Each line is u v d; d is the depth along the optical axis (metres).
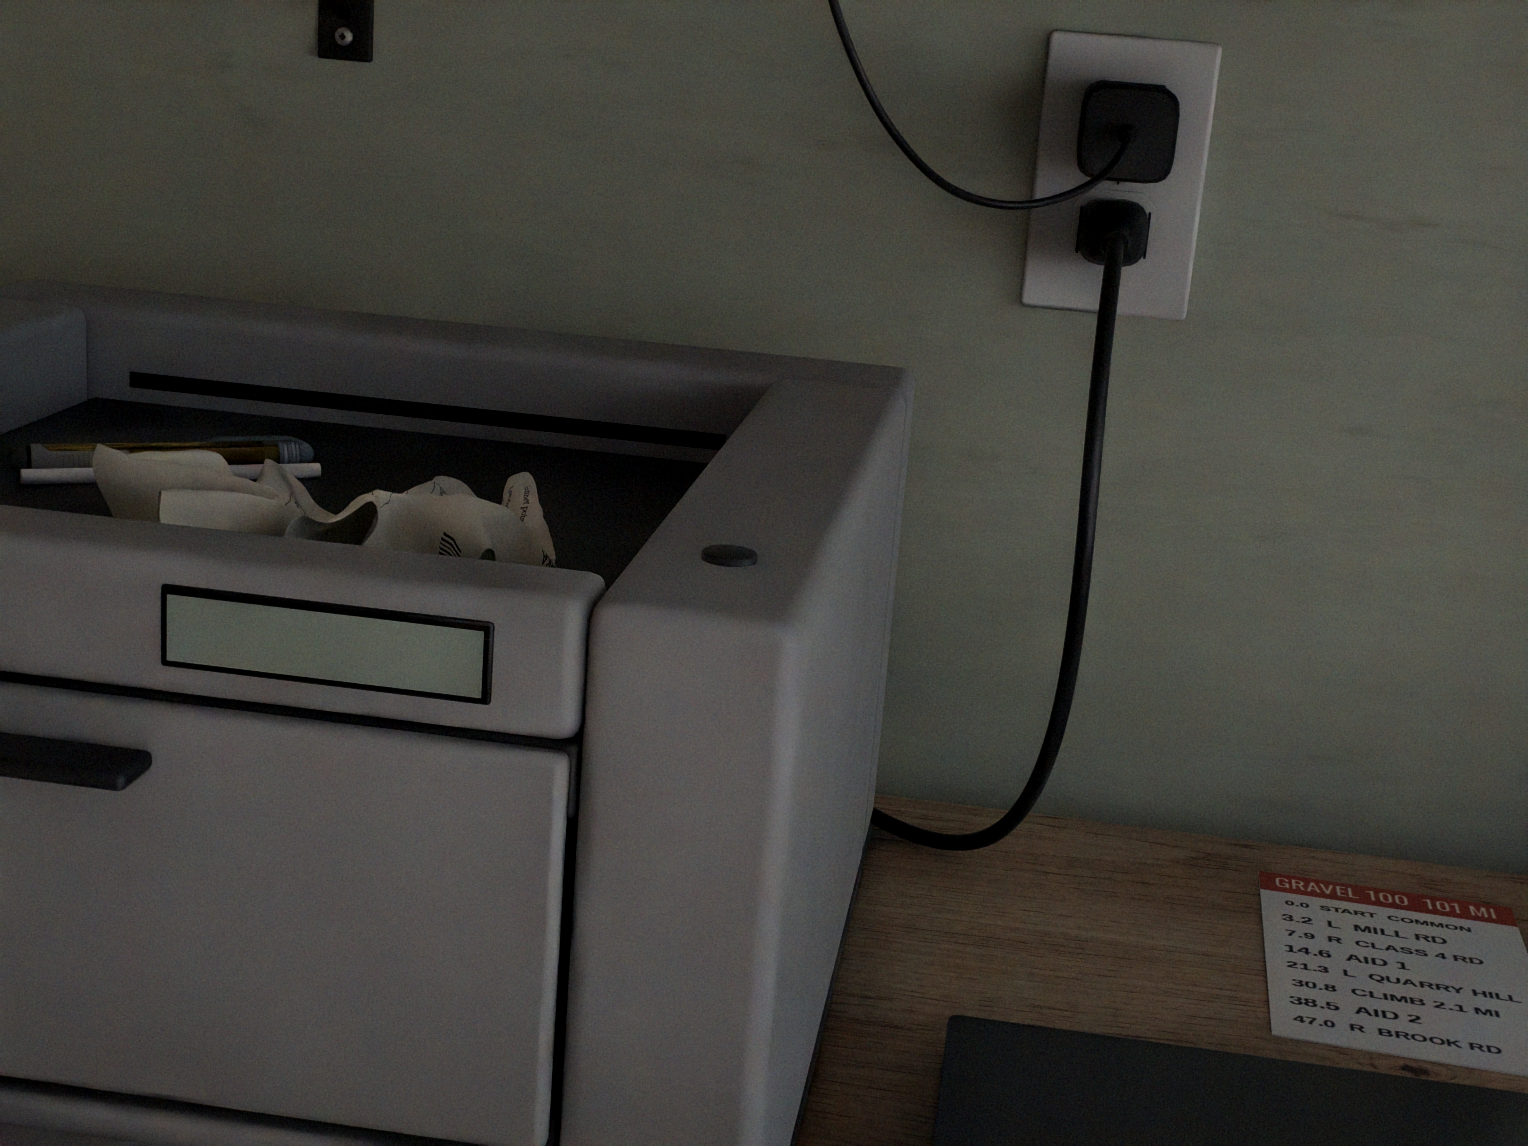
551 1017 0.504
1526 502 0.898
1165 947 0.798
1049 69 0.874
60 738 0.501
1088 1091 0.645
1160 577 0.929
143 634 0.493
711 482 0.598
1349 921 0.833
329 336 0.792
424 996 0.505
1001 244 0.901
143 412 0.790
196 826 0.502
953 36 0.881
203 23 0.924
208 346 0.799
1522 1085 0.715
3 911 0.515
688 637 0.474
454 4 0.907
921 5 0.880
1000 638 0.946
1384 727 0.932
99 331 0.804
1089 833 0.902
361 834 0.496
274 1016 0.512
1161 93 0.822
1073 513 0.927
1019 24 0.876
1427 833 0.942
